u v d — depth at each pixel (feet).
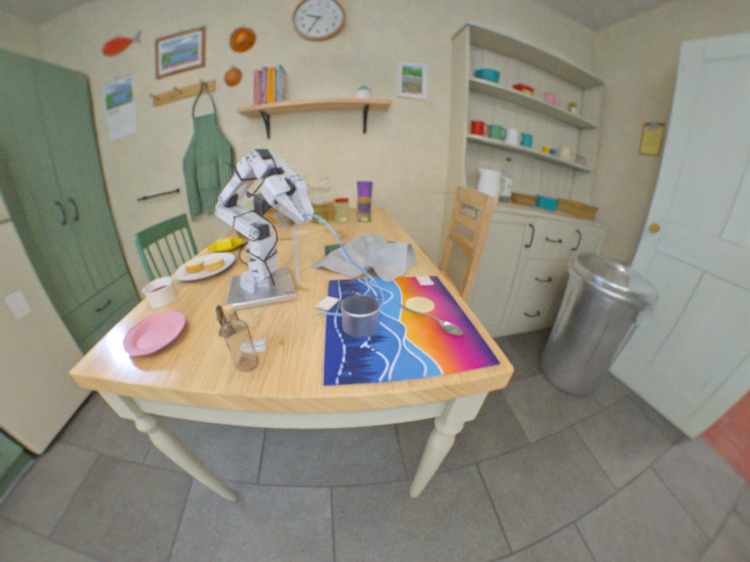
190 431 2.785
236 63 3.008
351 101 3.272
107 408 2.631
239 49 2.826
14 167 1.375
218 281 1.860
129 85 2.585
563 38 3.133
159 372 0.930
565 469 2.338
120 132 2.979
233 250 2.557
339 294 1.694
